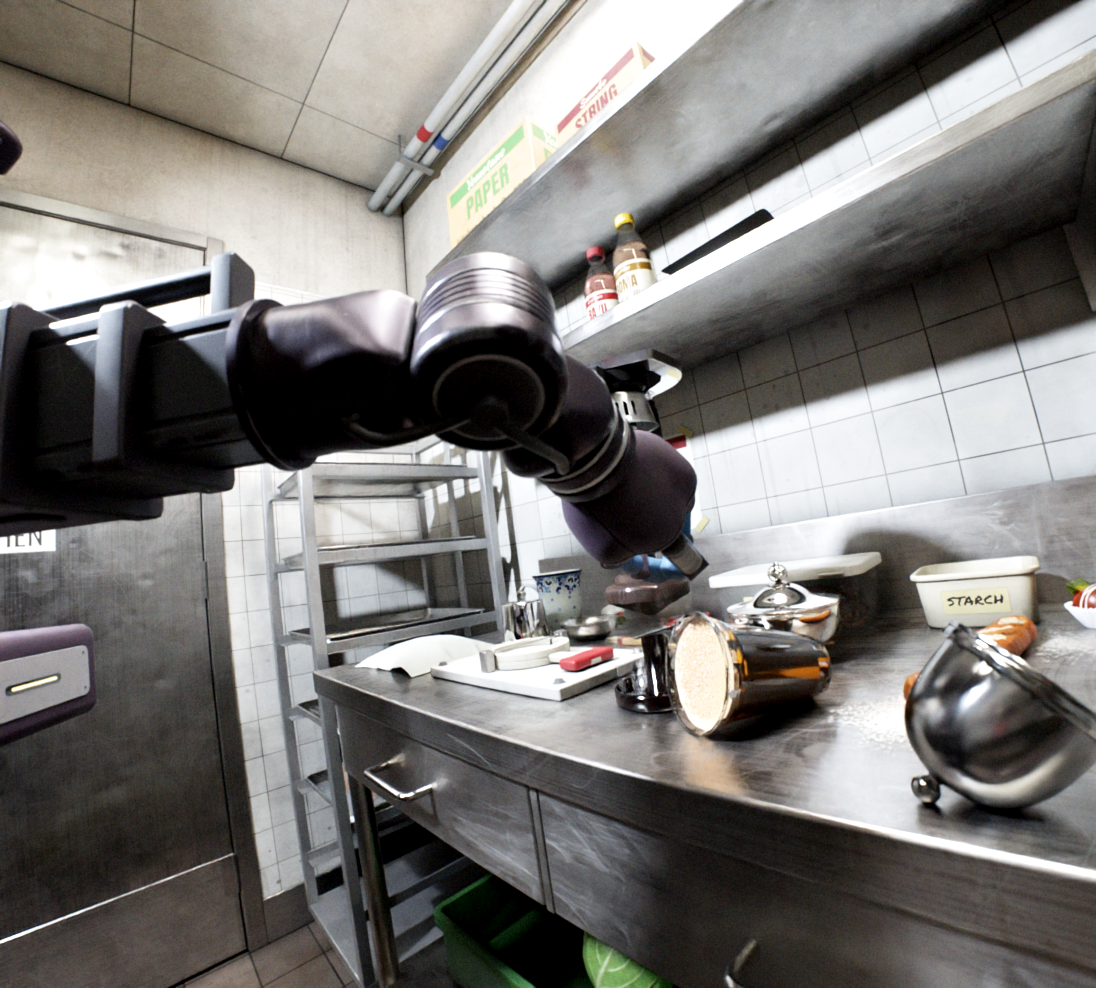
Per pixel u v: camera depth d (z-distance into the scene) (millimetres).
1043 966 168
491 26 1251
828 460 771
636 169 837
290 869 1204
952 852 186
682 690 407
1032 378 571
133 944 949
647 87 666
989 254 599
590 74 1145
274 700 1281
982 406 613
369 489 1305
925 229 530
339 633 1296
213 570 1239
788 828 239
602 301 887
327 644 977
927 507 642
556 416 217
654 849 317
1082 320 531
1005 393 593
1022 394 579
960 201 479
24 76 1097
